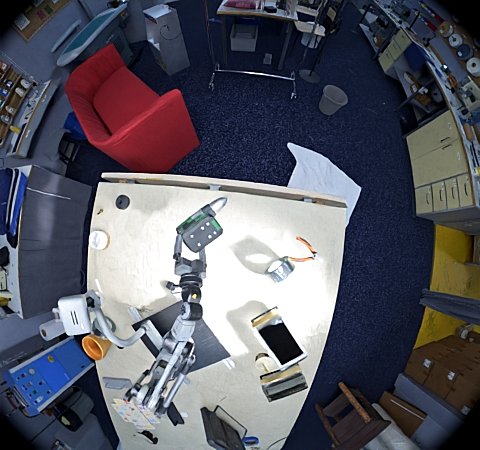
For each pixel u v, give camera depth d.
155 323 0.692
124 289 0.740
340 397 1.330
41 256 1.014
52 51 0.725
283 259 0.698
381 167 1.665
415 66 1.076
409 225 1.616
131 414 0.647
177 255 0.399
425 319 1.517
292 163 1.649
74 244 1.436
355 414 0.965
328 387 1.459
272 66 1.760
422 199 1.430
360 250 1.590
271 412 0.686
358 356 1.492
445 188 1.190
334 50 1.831
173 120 1.102
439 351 1.179
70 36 0.835
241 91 1.716
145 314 0.732
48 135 1.227
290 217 0.772
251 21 1.669
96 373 1.435
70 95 0.936
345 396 1.330
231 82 1.727
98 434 1.134
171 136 1.238
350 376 1.468
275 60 1.772
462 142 0.792
